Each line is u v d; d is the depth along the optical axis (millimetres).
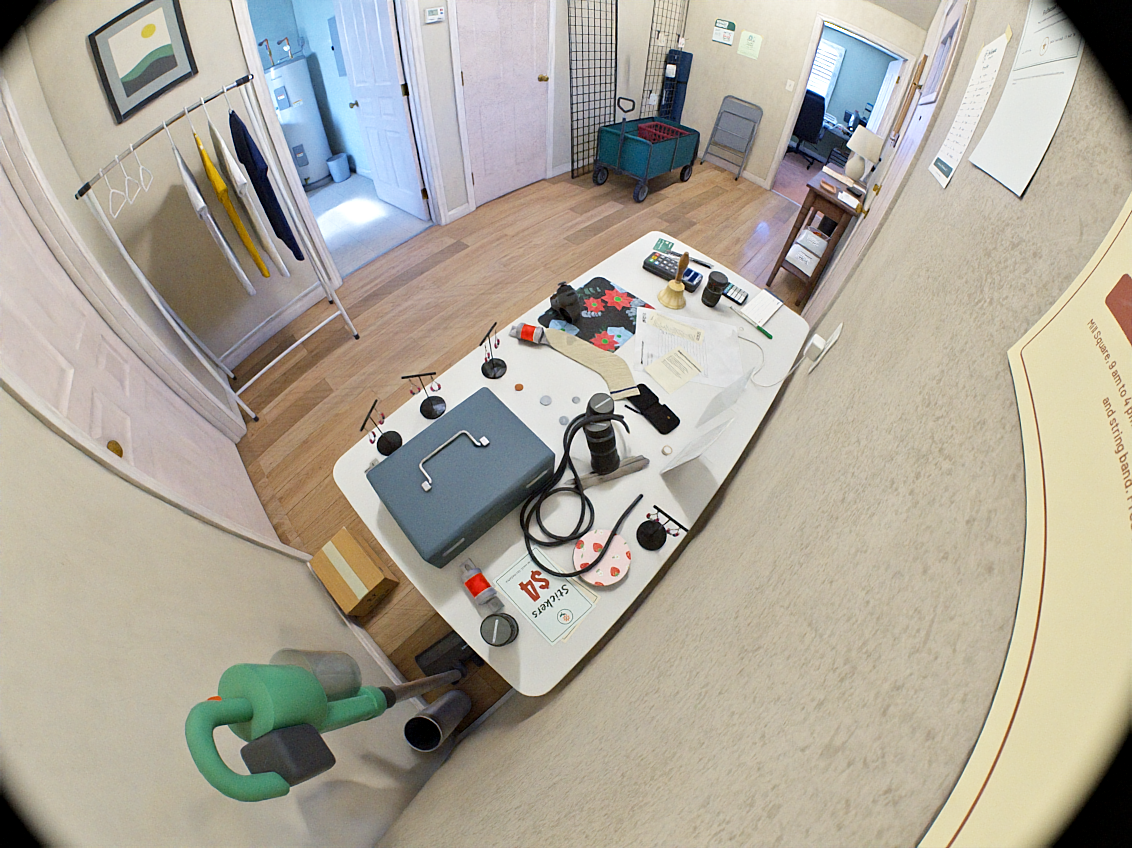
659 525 657
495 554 634
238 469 1369
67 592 178
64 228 370
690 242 2362
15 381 173
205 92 721
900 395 204
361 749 561
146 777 111
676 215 2558
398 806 458
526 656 546
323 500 1416
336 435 1572
